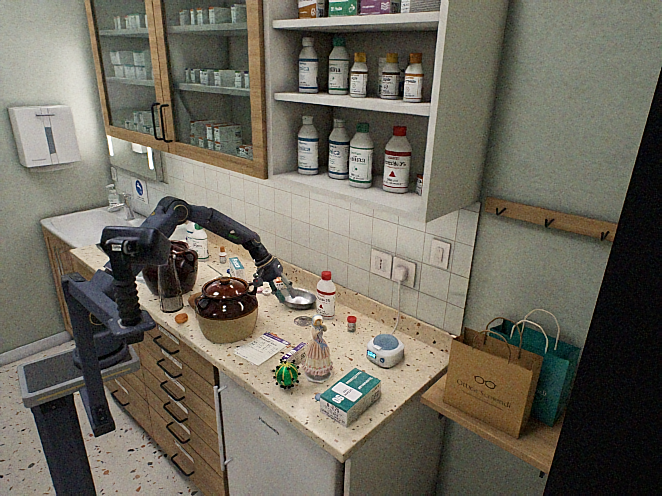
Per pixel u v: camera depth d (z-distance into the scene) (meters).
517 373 1.064
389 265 1.500
